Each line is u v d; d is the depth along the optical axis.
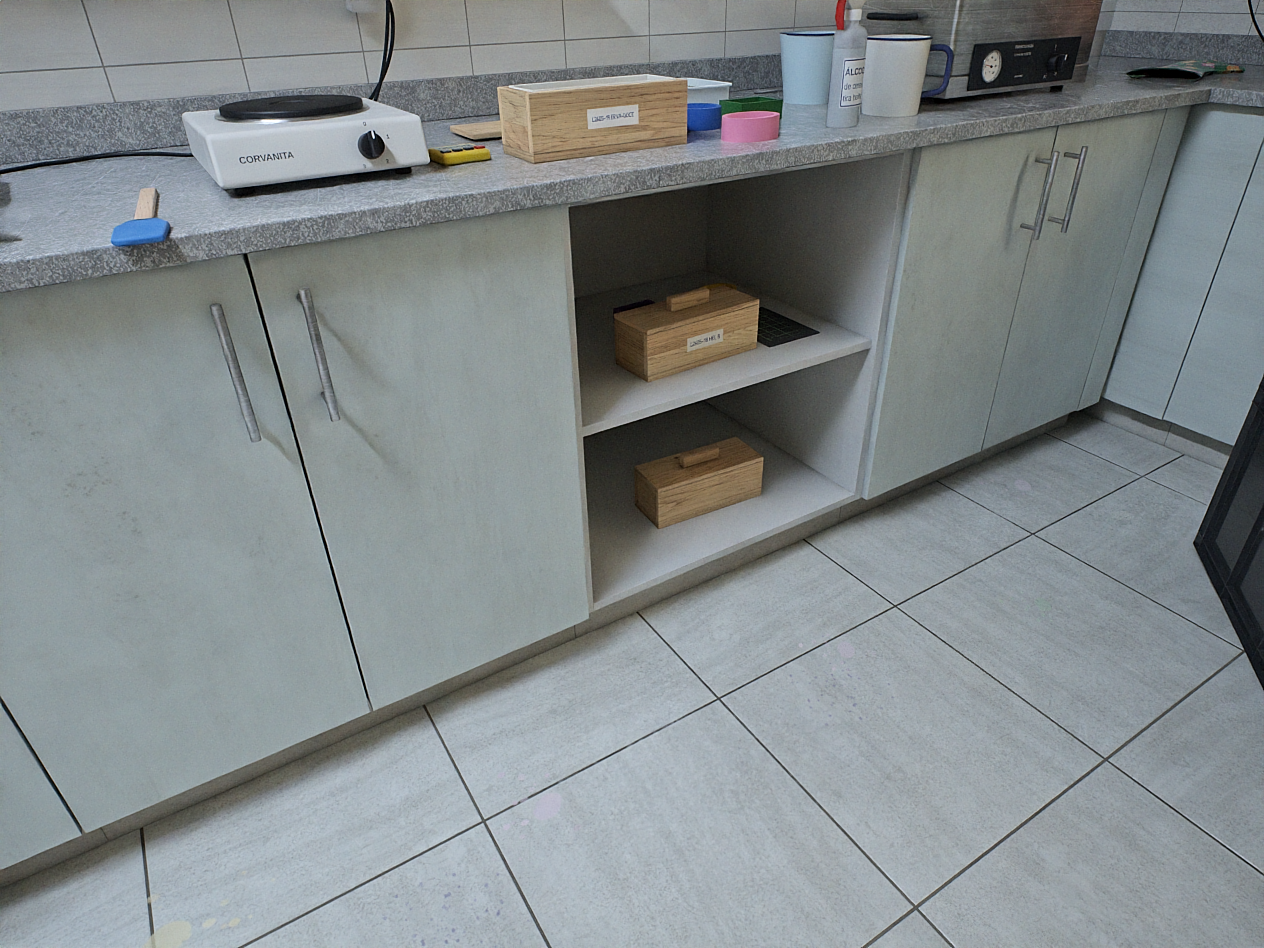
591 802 1.246
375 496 1.109
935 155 1.409
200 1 1.249
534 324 1.125
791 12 1.826
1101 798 1.235
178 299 0.873
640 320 1.418
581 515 1.331
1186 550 1.762
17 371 0.823
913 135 1.317
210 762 1.153
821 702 1.410
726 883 1.130
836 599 1.644
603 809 1.235
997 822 1.204
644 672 1.479
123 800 1.104
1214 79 1.871
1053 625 1.567
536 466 1.236
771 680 1.456
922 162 1.400
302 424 1.009
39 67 1.182
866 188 1.487
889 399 1.650
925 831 1.193
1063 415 2.089
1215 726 1.349
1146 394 2.081
